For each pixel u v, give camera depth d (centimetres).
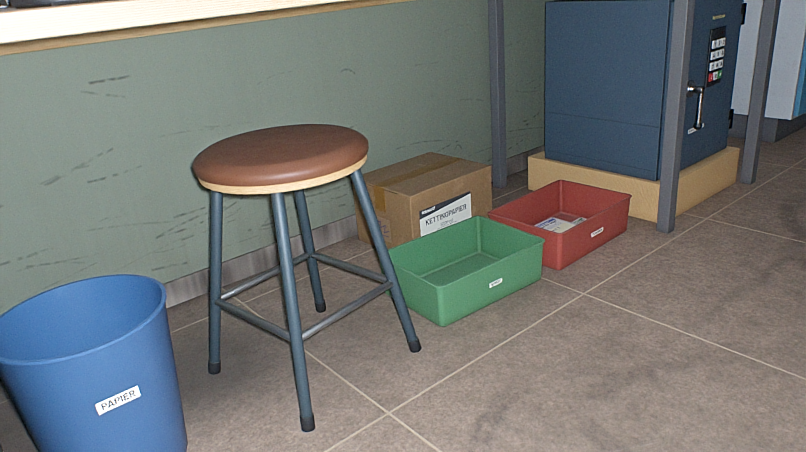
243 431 114.0
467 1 201.2
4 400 129.0
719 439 102.5
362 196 118.4
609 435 105.4
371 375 126.5
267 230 174.6
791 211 183.2
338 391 122.6
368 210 119.5
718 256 161.2
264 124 166.0
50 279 141.5
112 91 140.1
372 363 130.3
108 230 147.0
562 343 131.2
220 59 154.1
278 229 105.0
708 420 106.8
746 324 132.1
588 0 182.4
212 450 110.1
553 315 141.6
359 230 188.0
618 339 130.9
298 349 108.9
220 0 75.5
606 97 185.3
